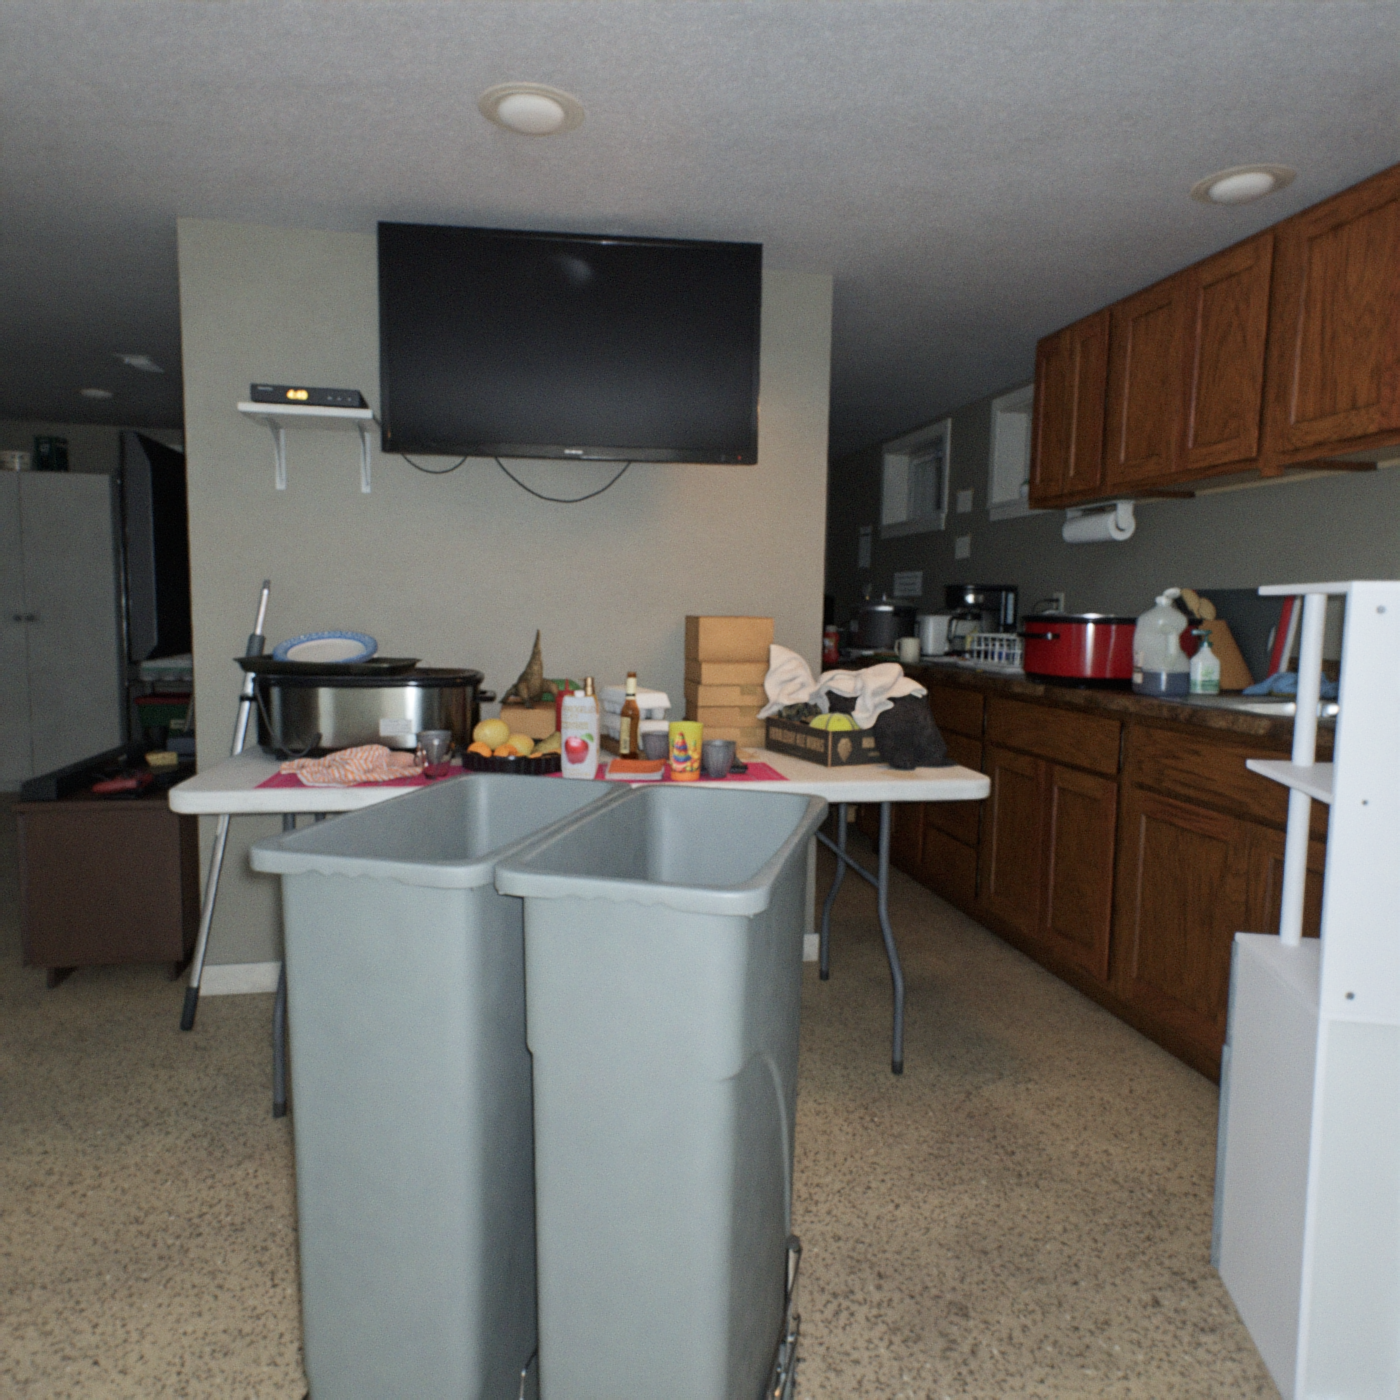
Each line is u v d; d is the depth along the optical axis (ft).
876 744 8.173
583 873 3.912
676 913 3.087
